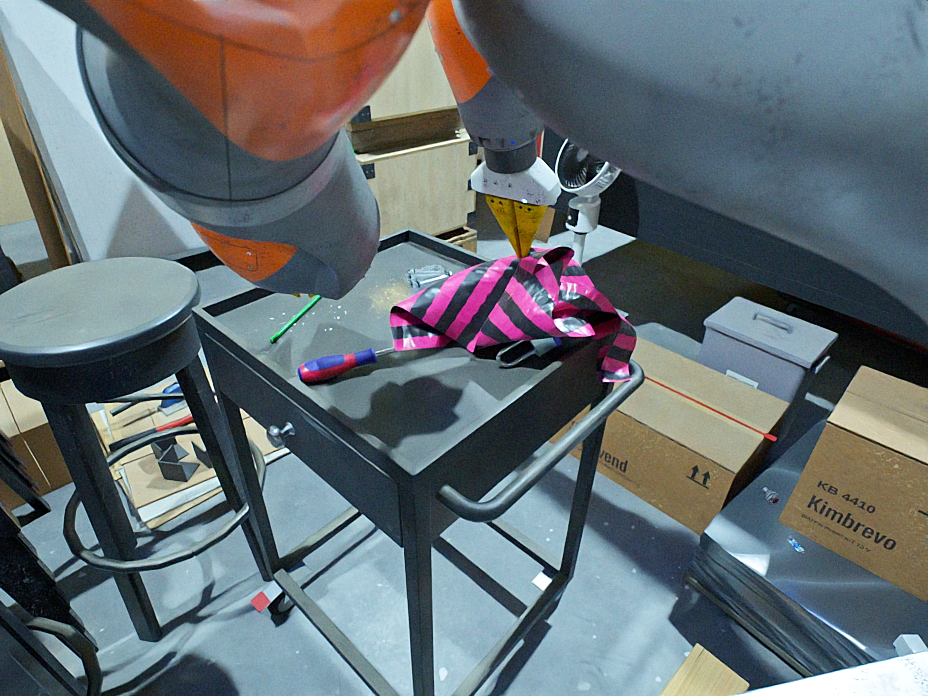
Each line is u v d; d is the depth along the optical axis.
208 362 0.914
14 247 2.893
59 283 1.012
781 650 1.189
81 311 0.932
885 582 1.156
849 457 1.108
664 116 0.173
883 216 0.170
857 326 2.195
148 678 1.162
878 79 0.147
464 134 2.569
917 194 0.160
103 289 0.996
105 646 1.215
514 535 1.312
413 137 2.400
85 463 0.971
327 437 0.702
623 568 1.391
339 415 0.664
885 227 0.173
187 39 0.149
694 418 1.476
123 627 1.251
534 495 1.580
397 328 0.796
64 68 2.080
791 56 0.151
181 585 1.337
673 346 2.216
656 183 0.211
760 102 0.159
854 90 0.150
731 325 1.613
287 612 1.285
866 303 1.511
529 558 1.411
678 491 1.467
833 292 1.562
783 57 0.151
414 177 2.396
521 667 1.191
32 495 1.479
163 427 1.719
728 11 0.151
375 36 0.162
